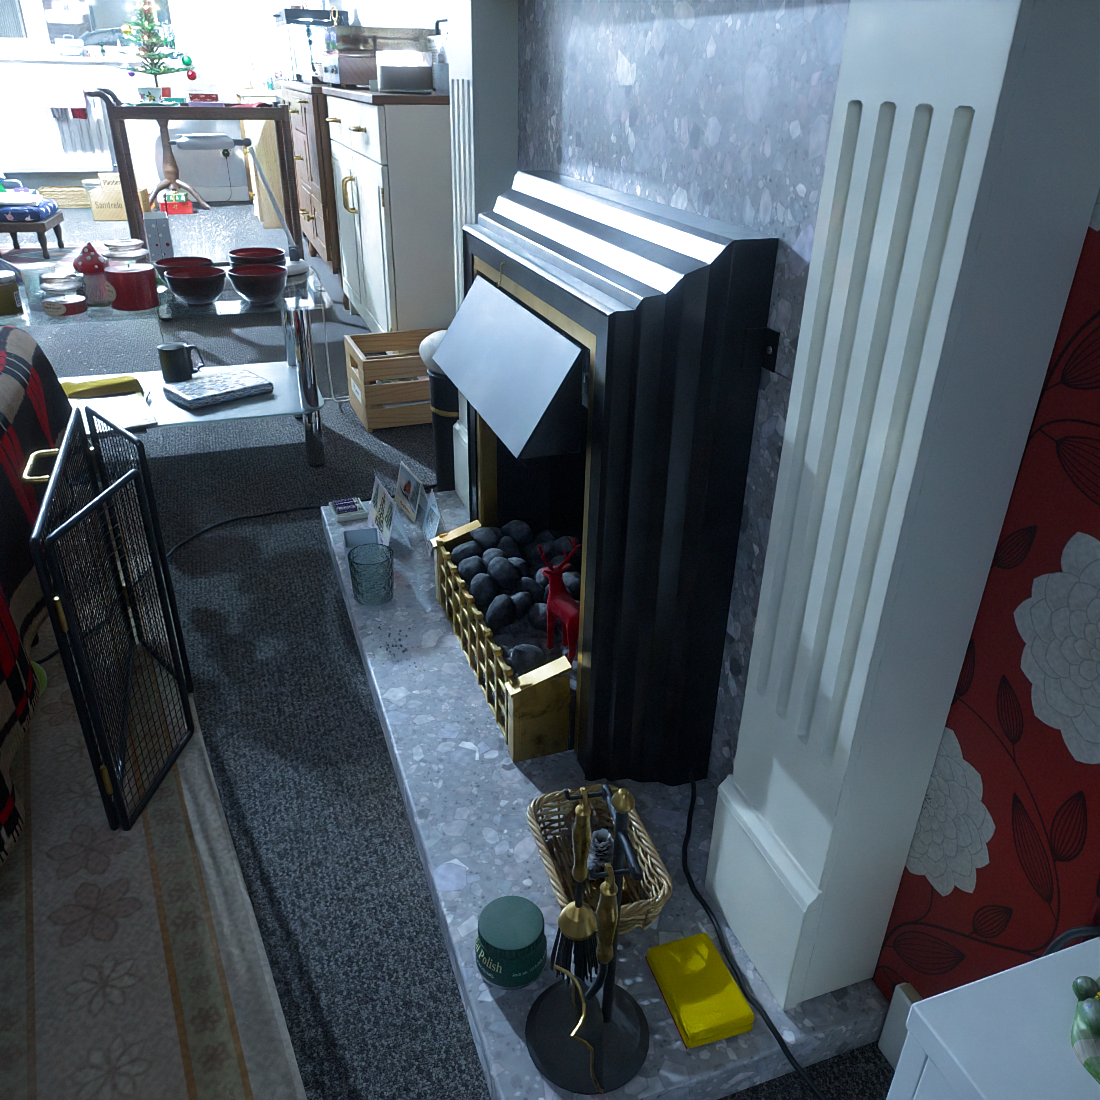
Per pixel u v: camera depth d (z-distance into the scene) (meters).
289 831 1.143
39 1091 0.842
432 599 1.555
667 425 0.934
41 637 1.505
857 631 0.715
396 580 1.610
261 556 1.783
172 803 1.173
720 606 1.042
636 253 0.954
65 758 1.245
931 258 0.582
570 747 1.211
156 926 1.005
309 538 1.855
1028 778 0.686
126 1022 0.904
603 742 1.137
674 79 0.999
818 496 0.734
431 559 1.682
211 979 0.948
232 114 3.146
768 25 0.825
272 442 2.325
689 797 1.140
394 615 1.507
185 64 5.719
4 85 5.655
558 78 1.312
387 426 2.401
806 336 0.711
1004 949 0.736
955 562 0.674
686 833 1.079
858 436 0.674
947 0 0.535
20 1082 0.849
